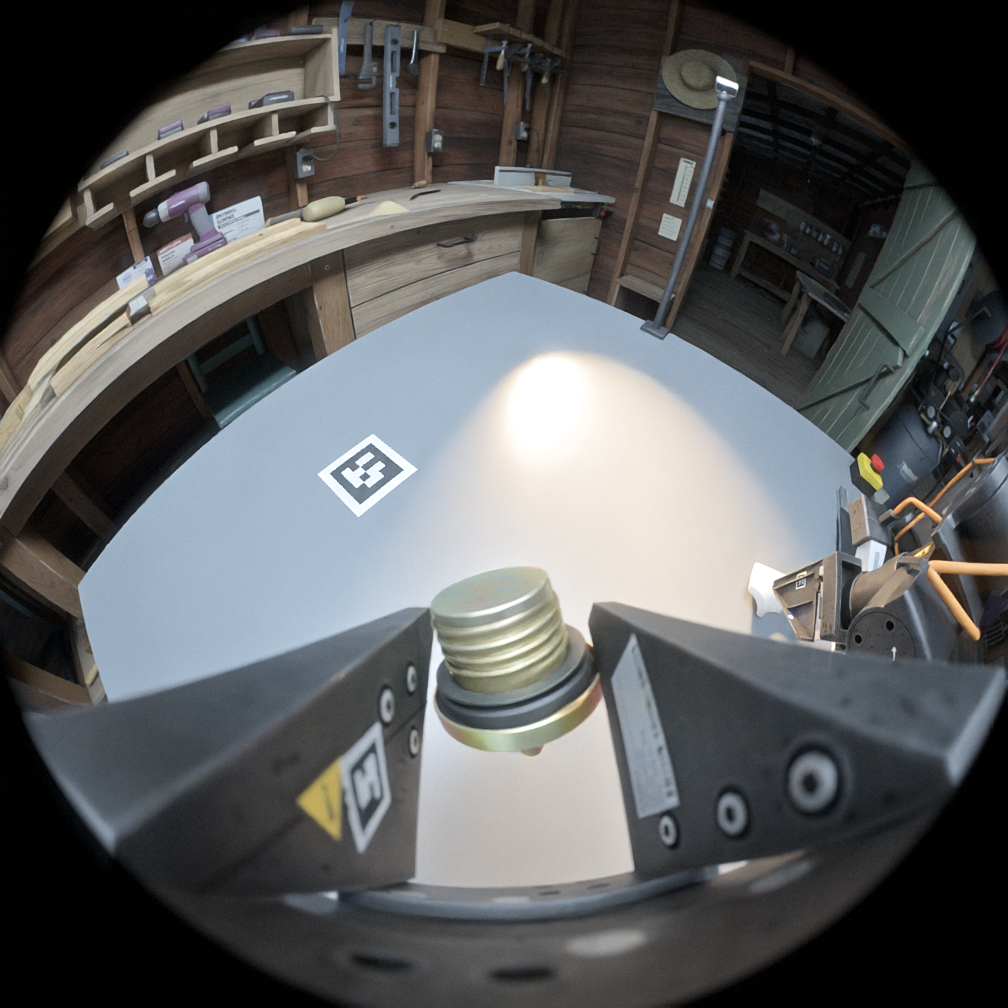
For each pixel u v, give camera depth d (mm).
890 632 100
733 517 443
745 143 2174
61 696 259
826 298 1860
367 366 558
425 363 571
